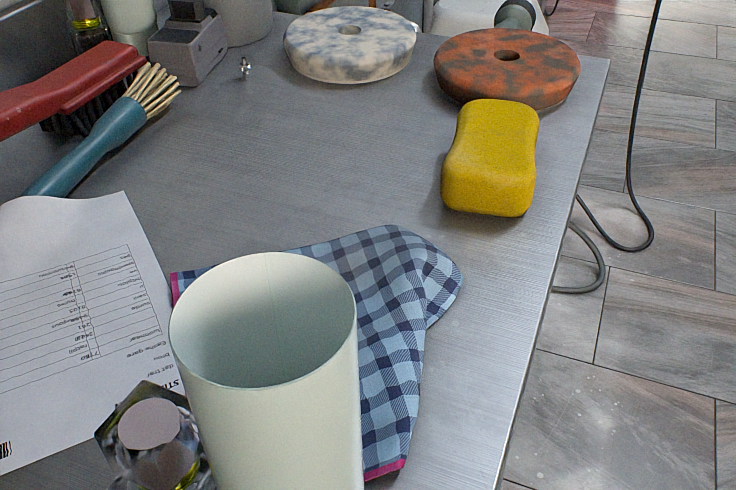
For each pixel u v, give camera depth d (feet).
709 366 4.786
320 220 1.535
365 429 1.091
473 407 1.135
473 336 1.257
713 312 5.185
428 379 1.182
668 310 5.209
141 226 1.529
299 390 0.527
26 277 1.399
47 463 1.070
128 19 2.123
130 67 1.920
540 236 1.478
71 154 1.628
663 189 6.421
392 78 2.072
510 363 1.207
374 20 2.200
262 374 0.749
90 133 1.703
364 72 2.019
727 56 8.574
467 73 1.896
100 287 1.374
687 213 6.131
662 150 6.940
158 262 1.433
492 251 1.442
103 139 1.699
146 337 1.267
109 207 1.583
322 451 0.599
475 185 1.472
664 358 4.847
